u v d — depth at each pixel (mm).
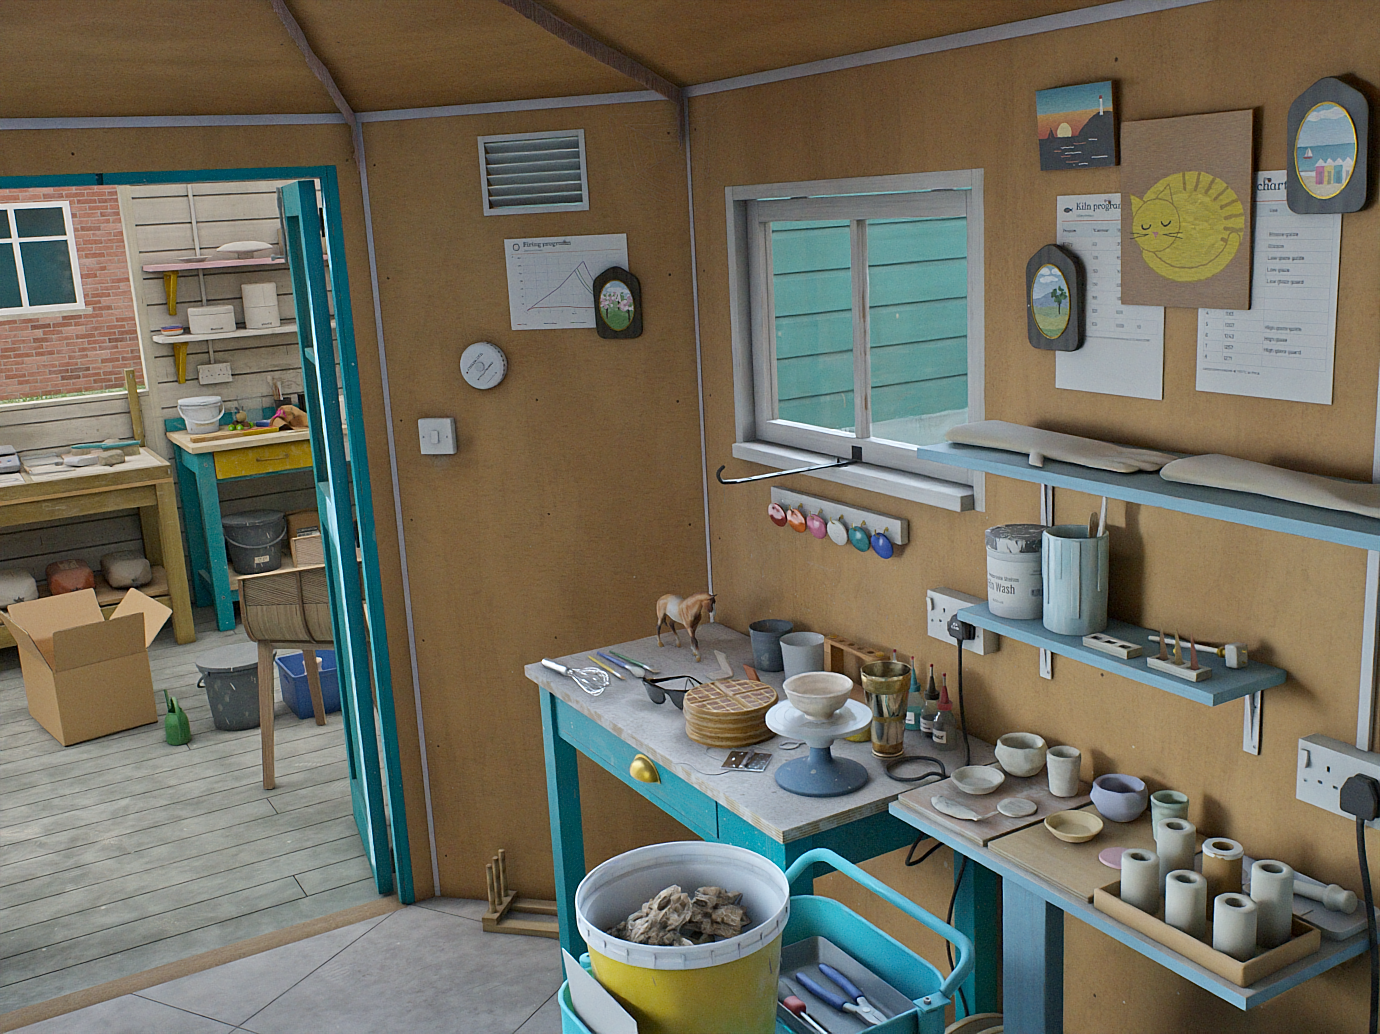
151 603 5170
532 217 3141
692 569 3241
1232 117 1797
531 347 3215
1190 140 1860
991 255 2246
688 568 3243
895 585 2611
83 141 2917
